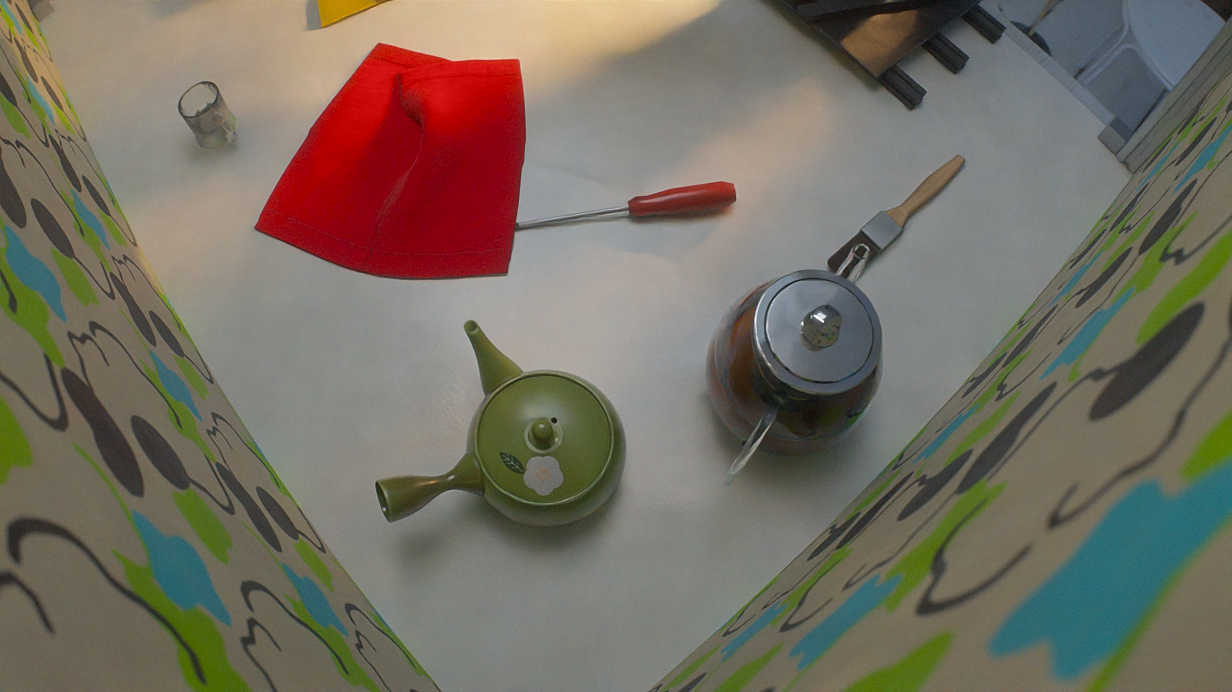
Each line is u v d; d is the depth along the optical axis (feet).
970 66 2.651
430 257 2.248
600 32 2.602
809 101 2.534
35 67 2.029
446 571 1.945
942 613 0.619
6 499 0.570
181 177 2.337
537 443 1.843
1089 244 2.104
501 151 2.388
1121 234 1.599
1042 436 0.839
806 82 2.564
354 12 2.589
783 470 2.082
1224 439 0.386
